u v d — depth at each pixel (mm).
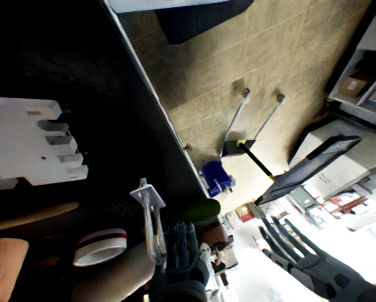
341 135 800
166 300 106
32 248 231
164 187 240
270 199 1292
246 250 3791
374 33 1028
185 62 866
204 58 889
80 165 114
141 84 112
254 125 1584
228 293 2469
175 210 316
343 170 1768
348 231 3435
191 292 114
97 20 80
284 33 955
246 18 813
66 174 115
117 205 228
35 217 162
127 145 150
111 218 253
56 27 76
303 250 264
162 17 682
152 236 146
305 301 2974
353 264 3092
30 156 94
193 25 747
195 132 1333
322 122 2053
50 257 276
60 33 78
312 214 3594
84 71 94
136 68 103
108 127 128
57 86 94
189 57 854
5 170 95
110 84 104
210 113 1230
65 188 162
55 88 95
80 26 79
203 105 1143
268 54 1024
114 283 314
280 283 3238
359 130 1806
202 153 1617
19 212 159
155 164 188
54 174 111
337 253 3264
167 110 1060
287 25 924
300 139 2256
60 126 93
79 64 90
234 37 863
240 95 1205
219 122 1351
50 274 296
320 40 1095
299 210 3749
